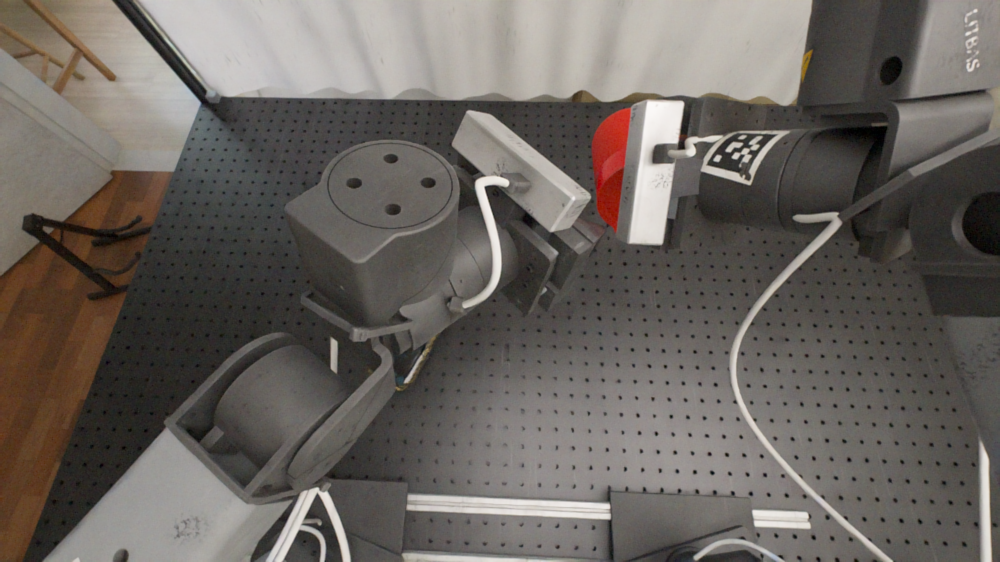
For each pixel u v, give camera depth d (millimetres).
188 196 797
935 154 190
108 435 637
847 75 201
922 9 170
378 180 184
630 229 276
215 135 850
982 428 163
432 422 636
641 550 547
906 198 196
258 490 183
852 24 195
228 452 216
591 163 809
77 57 1932
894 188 188
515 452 619
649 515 562
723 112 281
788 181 236
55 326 1629
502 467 611
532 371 662
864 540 277
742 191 259
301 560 429
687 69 800
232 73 851
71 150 1699
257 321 701
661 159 251
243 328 697
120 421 645
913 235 181
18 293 1684
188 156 832
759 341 674
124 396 659
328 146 835
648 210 273
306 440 197
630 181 275
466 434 629
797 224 244
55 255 1746
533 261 270
